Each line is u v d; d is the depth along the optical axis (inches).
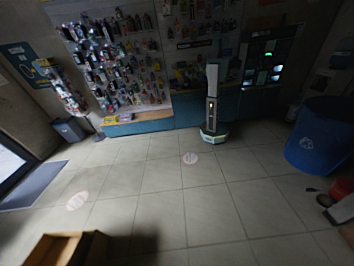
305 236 46.50
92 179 77.70
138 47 76.73
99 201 66.02
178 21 71.80
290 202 55.78
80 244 39.38
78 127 109.33
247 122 106.27
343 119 45.77
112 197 66.97
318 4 75.79
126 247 49.82
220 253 45.48
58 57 81.56
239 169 71.69
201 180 68.98
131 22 69.57
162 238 50.79
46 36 74.79
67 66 85.03
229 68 63.20
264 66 84.69
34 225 60.24
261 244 46.13
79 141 111.28
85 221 59.08
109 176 78.04
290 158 69.41
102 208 62.97
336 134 48.49
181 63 83.53
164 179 72.04
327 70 76.90
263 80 90.66
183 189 66.04
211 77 63.51
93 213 61.55
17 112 85.73
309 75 100.81
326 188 58.65
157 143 97.79
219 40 58.36
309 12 77.77
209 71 62.34
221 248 46.50
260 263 42.48
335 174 63.32
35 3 66.38
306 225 48.96
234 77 72.59
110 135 105.35
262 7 74.59
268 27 73.21
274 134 91.19
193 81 85.76
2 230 60.06
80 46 74.74
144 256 47.13
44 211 65.13
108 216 59.68
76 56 77.32
